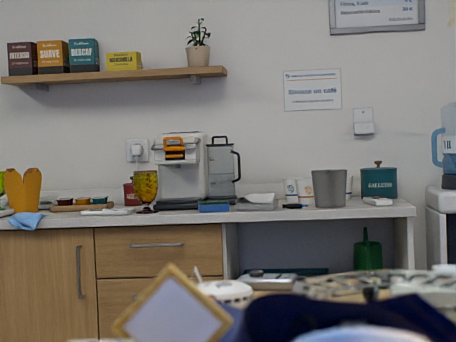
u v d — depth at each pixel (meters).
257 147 2.991
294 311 0.886
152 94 3.018
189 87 3.003
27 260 2.599
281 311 0.891
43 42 2.923
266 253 2.983
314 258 2.967
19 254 2.601
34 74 2.949
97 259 2.576
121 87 3.028
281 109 2.974
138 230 2.558
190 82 3.001
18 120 3.074
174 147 2.644
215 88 2.994
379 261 2.695
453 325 0.983
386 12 2.914
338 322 0.892
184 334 0.934
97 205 2.781
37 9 3.043
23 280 2.604
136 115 3.028
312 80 2.954
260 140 2.988
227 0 2.971
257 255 2.987
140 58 2.957
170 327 0.934
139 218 2.525
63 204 2.799
